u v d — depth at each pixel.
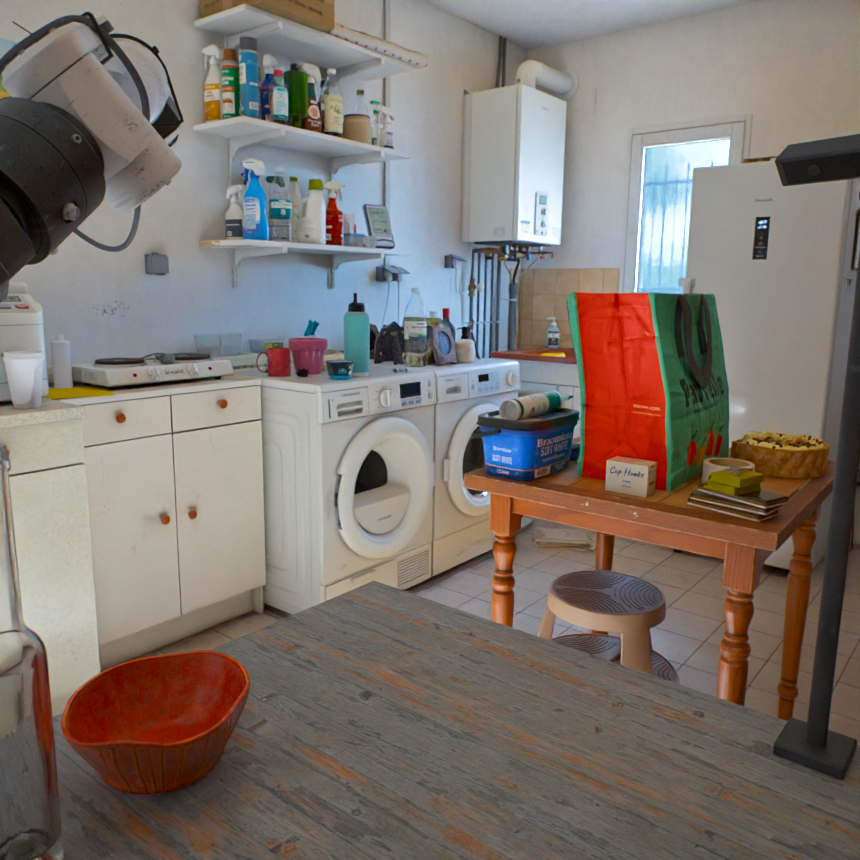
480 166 3.875
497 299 4.288
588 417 1.690
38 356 1.842
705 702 0.797
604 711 0.778
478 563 3.255
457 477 3.014
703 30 3.695
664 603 1.809
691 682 2.286
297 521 2.588
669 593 2.957
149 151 0.567
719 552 1.435
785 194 2.930
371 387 2.614
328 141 2.847
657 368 1.569
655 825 0.613
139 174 0.565
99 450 2.157
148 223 2.617
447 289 3.983
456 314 4.072
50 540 1.891
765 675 2.333
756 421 3.109
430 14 3.620
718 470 1.596
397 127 3.536
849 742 0.709
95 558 2.187
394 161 3.548
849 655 2.469
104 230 2.499
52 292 2.391
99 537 2.189
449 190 3.896
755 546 1.342
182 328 2.772
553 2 3.575
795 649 1.920
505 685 0.827
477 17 3.784
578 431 3.762
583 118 4.143
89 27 0.583
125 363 2.313
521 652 0.902
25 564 1.849
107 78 0.549
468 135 3.901
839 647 2.523
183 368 2.425
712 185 3.096
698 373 1.694
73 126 0.507
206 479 2.456
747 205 3.022
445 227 3.907
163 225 2.663
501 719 0.761
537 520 3.873
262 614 2.722
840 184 2.809
